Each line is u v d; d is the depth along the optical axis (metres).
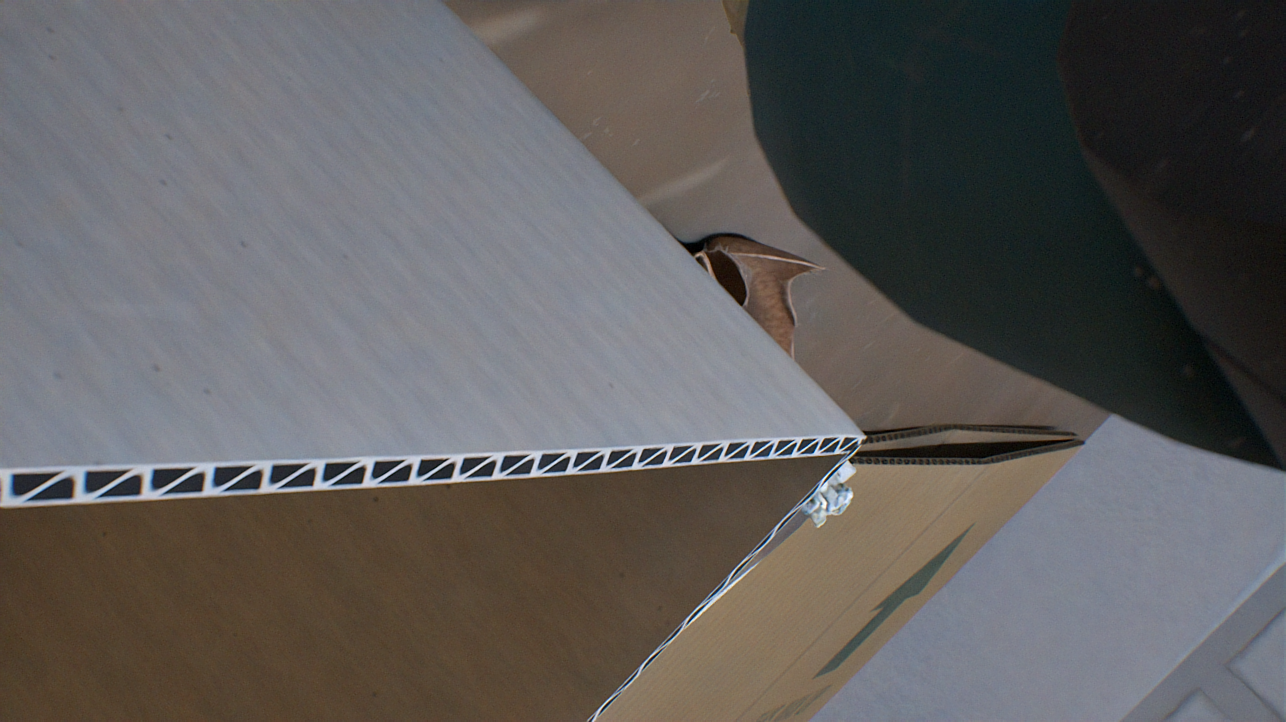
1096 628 1.219
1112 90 0.101
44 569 0.350
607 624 0.322
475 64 0.317
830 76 0.123
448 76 0.303
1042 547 1.228
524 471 0.227
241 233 0.214
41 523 0.350
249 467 0.181
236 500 0.340
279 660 0.337
